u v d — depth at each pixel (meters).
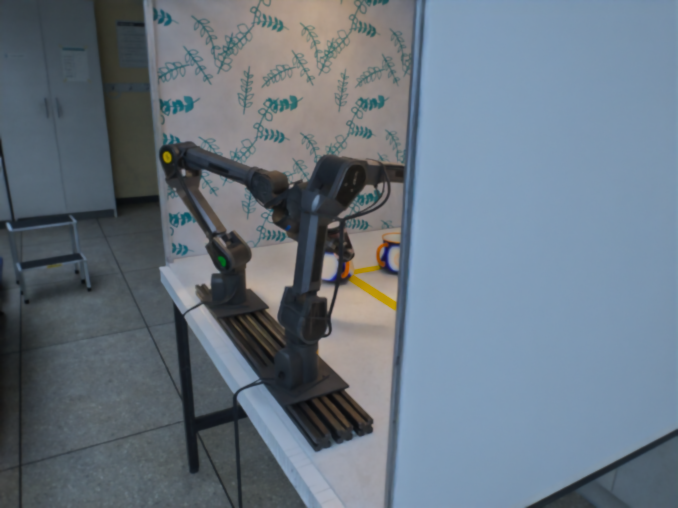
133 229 5.053
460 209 0.575
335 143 1.973
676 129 0.728
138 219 5.382
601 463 0.923
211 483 2.002
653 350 0.881
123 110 5.662
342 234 0.967
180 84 1.649
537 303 0.690
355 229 2.131
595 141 0.651
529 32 0.549
